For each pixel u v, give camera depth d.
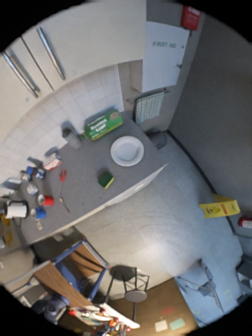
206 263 0.984
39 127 0.455
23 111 0.171
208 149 1.091
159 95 0.738
